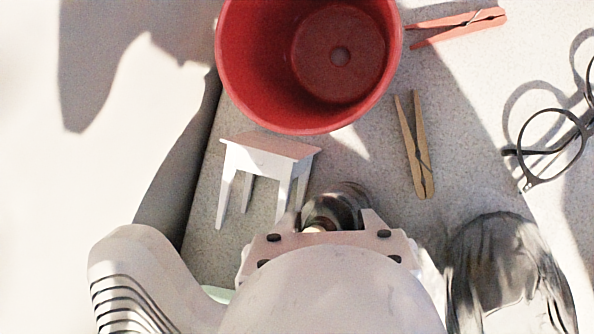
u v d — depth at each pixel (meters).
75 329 0.306
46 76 0.216
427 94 0.349
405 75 0.352
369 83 0.351
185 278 0.147
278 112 0.303
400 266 0.150
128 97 0.290
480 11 0.322
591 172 0.320
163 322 0.138
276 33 0.342
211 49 0.370
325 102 0.360
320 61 0.359
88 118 0.260
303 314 0.112
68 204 0.265
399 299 0.122
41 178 0.236
